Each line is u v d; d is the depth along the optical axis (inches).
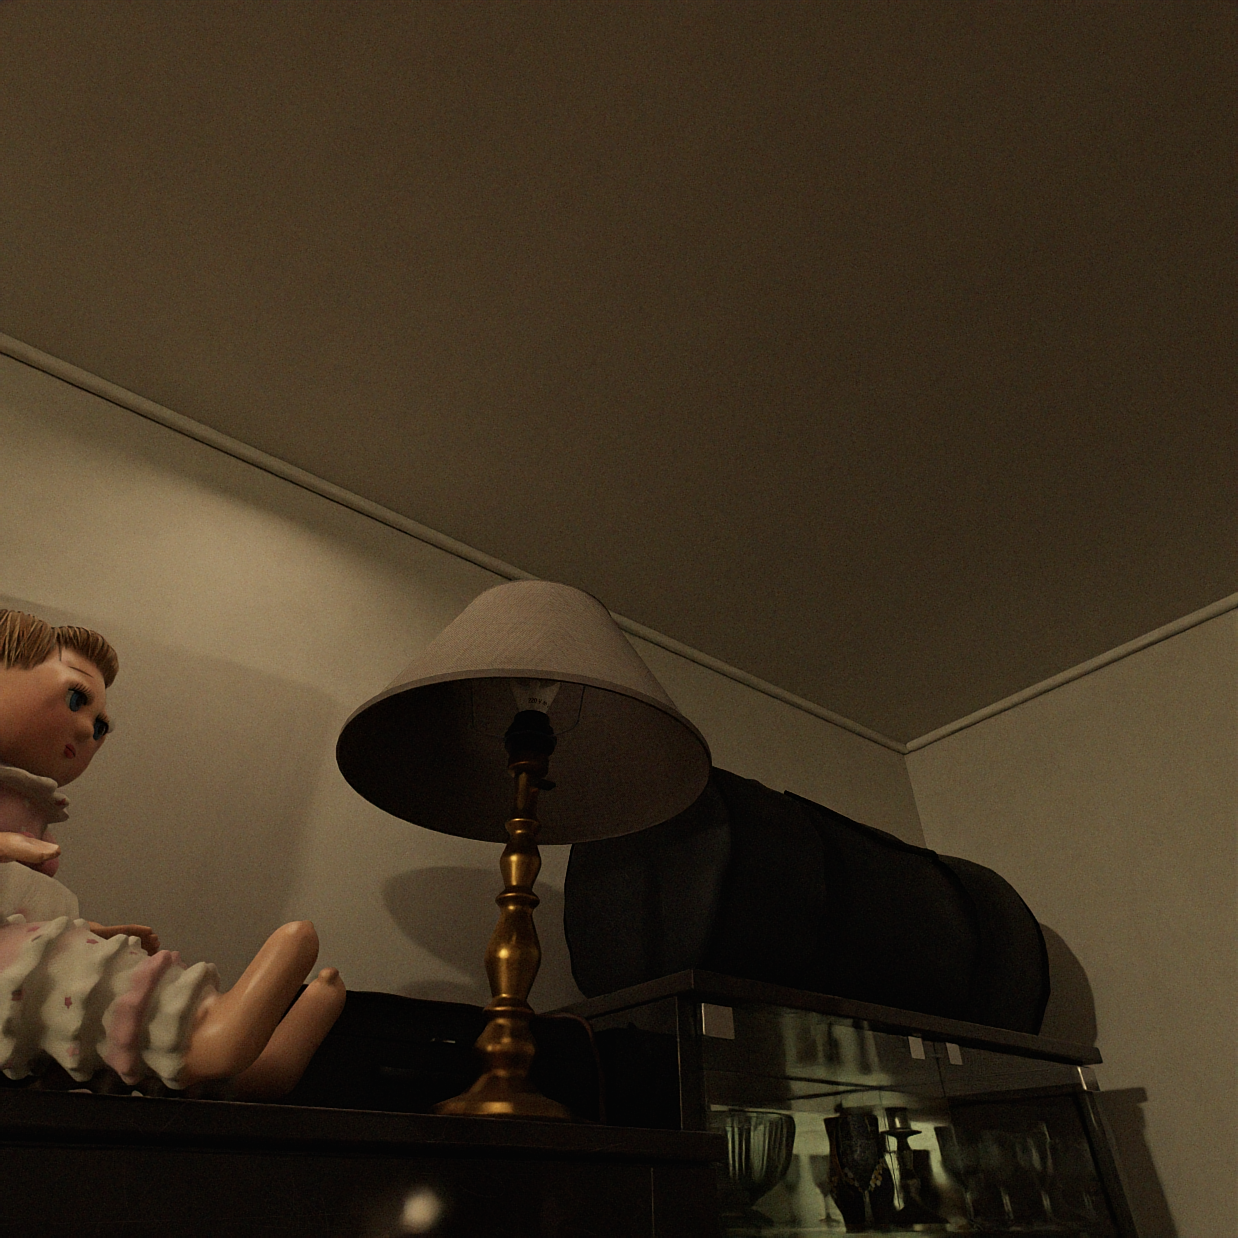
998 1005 43.71
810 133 33.31
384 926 38.29
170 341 41.30
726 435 46.31
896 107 32.52
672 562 55.41
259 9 29.87
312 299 39.39
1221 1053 49.48
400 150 33.85
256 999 17.49
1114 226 36.46
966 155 34.00
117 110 32.62
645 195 35.35
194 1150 17.77
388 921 38.53
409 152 33.91
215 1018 17.19
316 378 43.14
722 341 41.29
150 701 36.89
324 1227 18.46
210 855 35.17
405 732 33.96
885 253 37.49
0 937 17.18
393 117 32.82
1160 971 53.68
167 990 17.28
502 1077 23.94
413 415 45.15
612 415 45.14
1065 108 32.55
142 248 37.30
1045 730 66.62
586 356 42.02
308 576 45.65
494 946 26.41
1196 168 34.42
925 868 43.53
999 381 43.28
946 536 53.26
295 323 40.46
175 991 17.25
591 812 36.84
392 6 29.79
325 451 47.30
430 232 36.69
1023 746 67.67
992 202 35.59
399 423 45.61
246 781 37.73
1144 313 40.00
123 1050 16.48
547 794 37.36
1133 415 45.14
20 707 22.12
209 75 31.61
